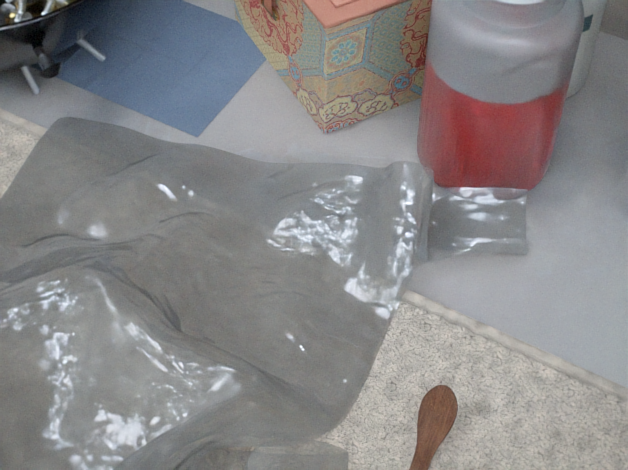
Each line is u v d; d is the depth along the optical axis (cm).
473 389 69.2
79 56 88.5
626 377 70.5
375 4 76.7
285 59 84.7
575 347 71.8
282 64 85.7
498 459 66.2
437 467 65.8
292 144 82.9
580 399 68.9
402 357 70.6
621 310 73.8
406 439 66.9
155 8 92.4
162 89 86.3
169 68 87.8
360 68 80.1
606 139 83.7
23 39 78.1
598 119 85.0
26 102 85.3
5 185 79.3
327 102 80.9
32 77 85.0
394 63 81.6
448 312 72.9
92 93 86.0
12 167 80.4
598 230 78.1
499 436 67.2
